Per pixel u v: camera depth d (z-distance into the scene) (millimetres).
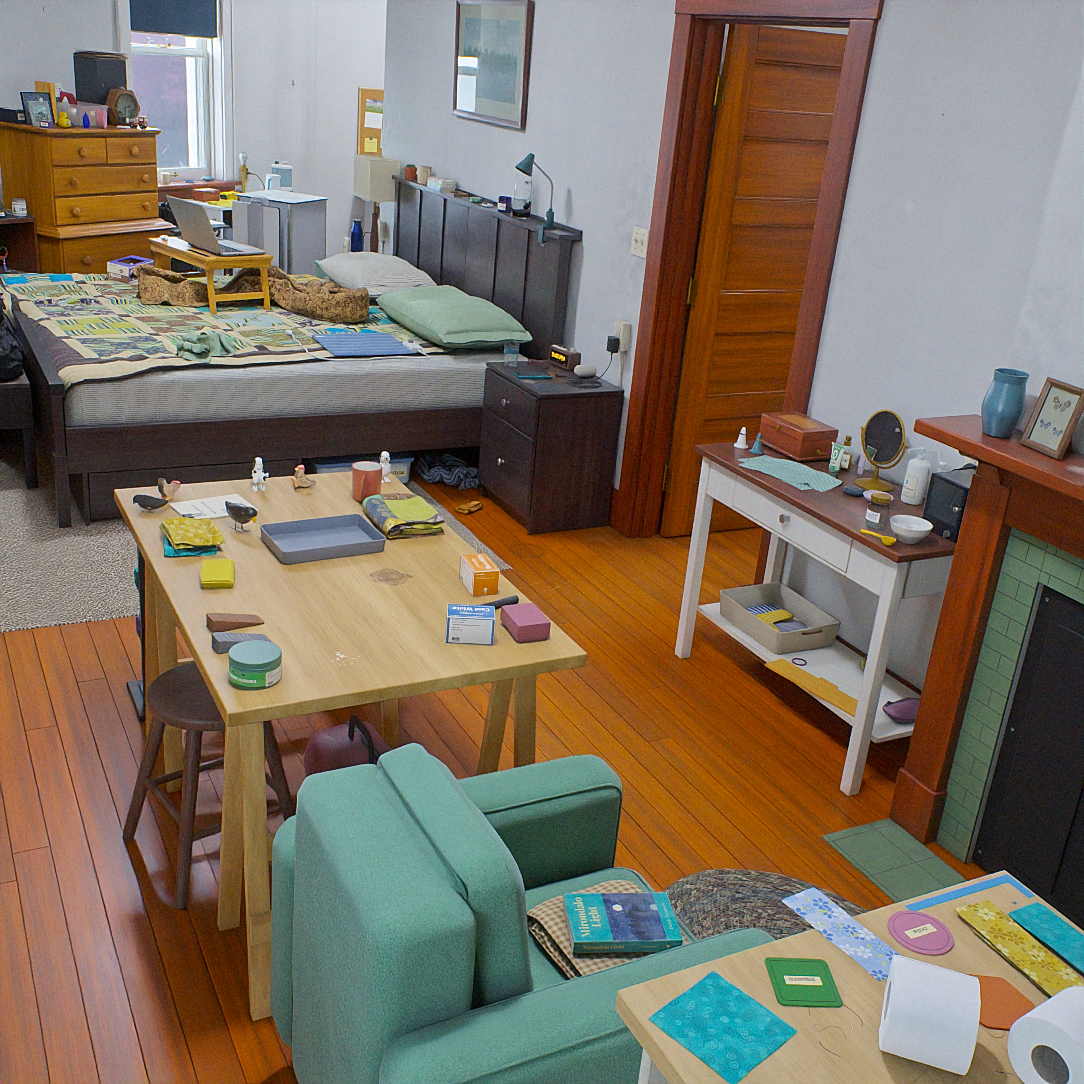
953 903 1656
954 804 3204
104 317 5413
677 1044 1373
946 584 3314
